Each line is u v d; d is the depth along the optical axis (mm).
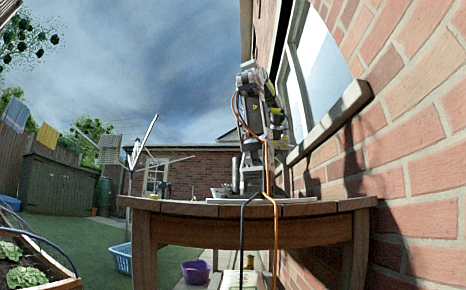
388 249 204
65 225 2006
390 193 234
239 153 4900
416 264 122
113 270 1165
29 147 2153
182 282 1262
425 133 152
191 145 4948
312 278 517
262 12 1744
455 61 64
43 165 2137
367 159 319
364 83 299
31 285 159
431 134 139
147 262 267
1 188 1231
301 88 1014
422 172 158
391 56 202
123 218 4448
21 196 1636
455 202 81
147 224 293
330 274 400
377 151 284
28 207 1597
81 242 1575
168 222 300
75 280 316
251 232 287
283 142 755
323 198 546
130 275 1166
